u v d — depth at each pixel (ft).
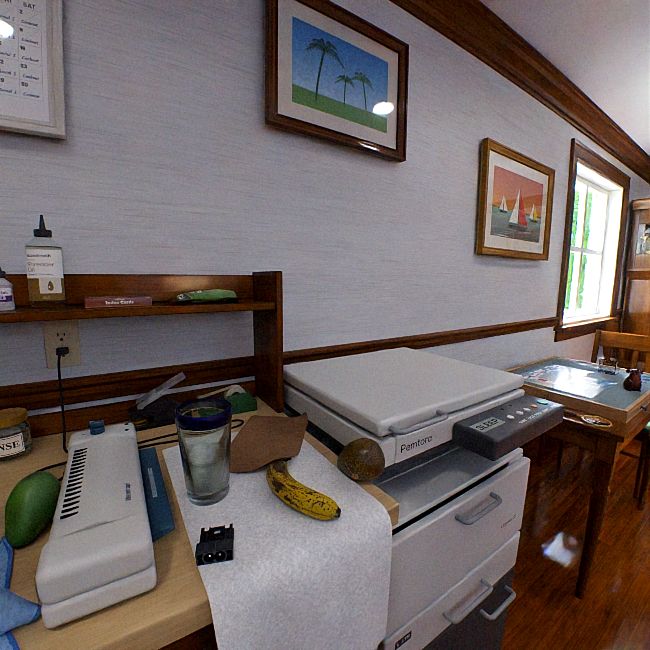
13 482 1.786
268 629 1.277
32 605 1.040
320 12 3.172
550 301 6.980
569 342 7.868
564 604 3.930
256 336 3.144
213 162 2.897
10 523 1.319
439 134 4.444
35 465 1.967
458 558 2.446
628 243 9.668
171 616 1.097
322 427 2.535
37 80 2.108
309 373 2.989
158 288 2.652
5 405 2.261
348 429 2.241
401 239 4.283
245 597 1.209
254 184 3.128
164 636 1.089
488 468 2.699
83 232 2.440
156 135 2.623
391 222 4.151
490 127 5.069
